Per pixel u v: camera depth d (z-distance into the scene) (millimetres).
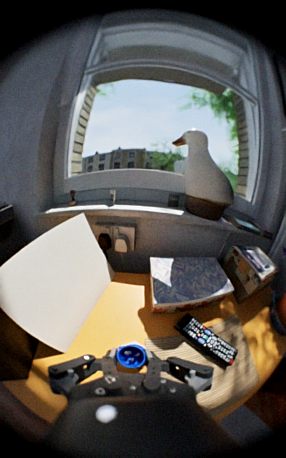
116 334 162
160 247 405
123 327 181
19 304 53
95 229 340
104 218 355
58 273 156
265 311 129
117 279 310
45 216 316
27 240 439
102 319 189
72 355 81
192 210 315
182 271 260
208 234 366
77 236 223
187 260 300
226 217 369
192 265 281
